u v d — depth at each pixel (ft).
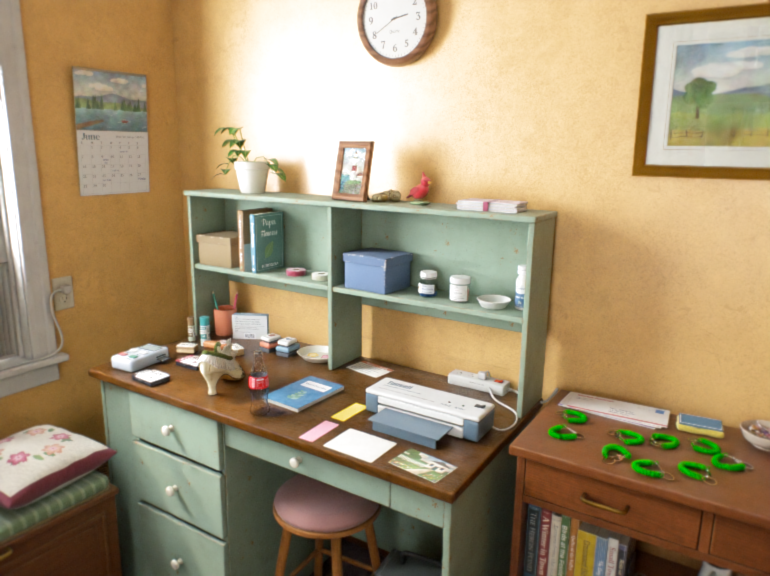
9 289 6.582
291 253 7.071
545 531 4.740
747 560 3.841
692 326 5.013
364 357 6.754
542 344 5.519
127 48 7.167
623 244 5.191
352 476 4.706
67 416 7.116
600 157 5.166
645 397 5.317
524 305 5.074
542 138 5.401
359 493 4.698
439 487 4.191
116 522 6.222
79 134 6.754
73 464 5.805
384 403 5.232
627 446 4.537
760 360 4.791
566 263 5.483
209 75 7.444
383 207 5.613
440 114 5.888
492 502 4.992
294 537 6.563
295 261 7.060
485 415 4.878
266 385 5.218
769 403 4.810
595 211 5.267
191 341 7.215
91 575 6.037
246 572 5.962
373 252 6.113
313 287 6.301
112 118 7.051
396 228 6.240
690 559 5.174
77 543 5.860
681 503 3.935
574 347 5.581
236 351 6.068
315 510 5.470
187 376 6.126
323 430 4.998
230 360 5.807
